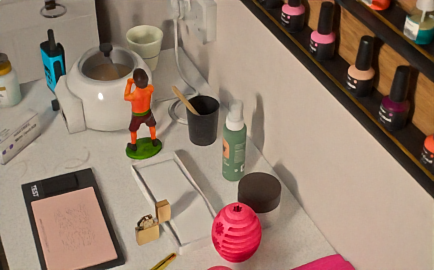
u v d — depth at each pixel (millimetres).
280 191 1129
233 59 1316
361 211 1008
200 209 1167
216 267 949
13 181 1241
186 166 1275
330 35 906
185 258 1105
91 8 2049
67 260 1080
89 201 1181
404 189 888
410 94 814
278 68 1142
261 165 1279
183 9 1405
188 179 1238
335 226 1100
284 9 966
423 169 735
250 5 1043
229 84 1371
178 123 1374
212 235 1062
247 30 1219
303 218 1175
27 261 1098
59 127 1362
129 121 1336
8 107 1411
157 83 1480
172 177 1228
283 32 982
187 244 1099
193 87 1452
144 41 1514
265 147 1284
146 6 1776
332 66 916
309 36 974
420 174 753
